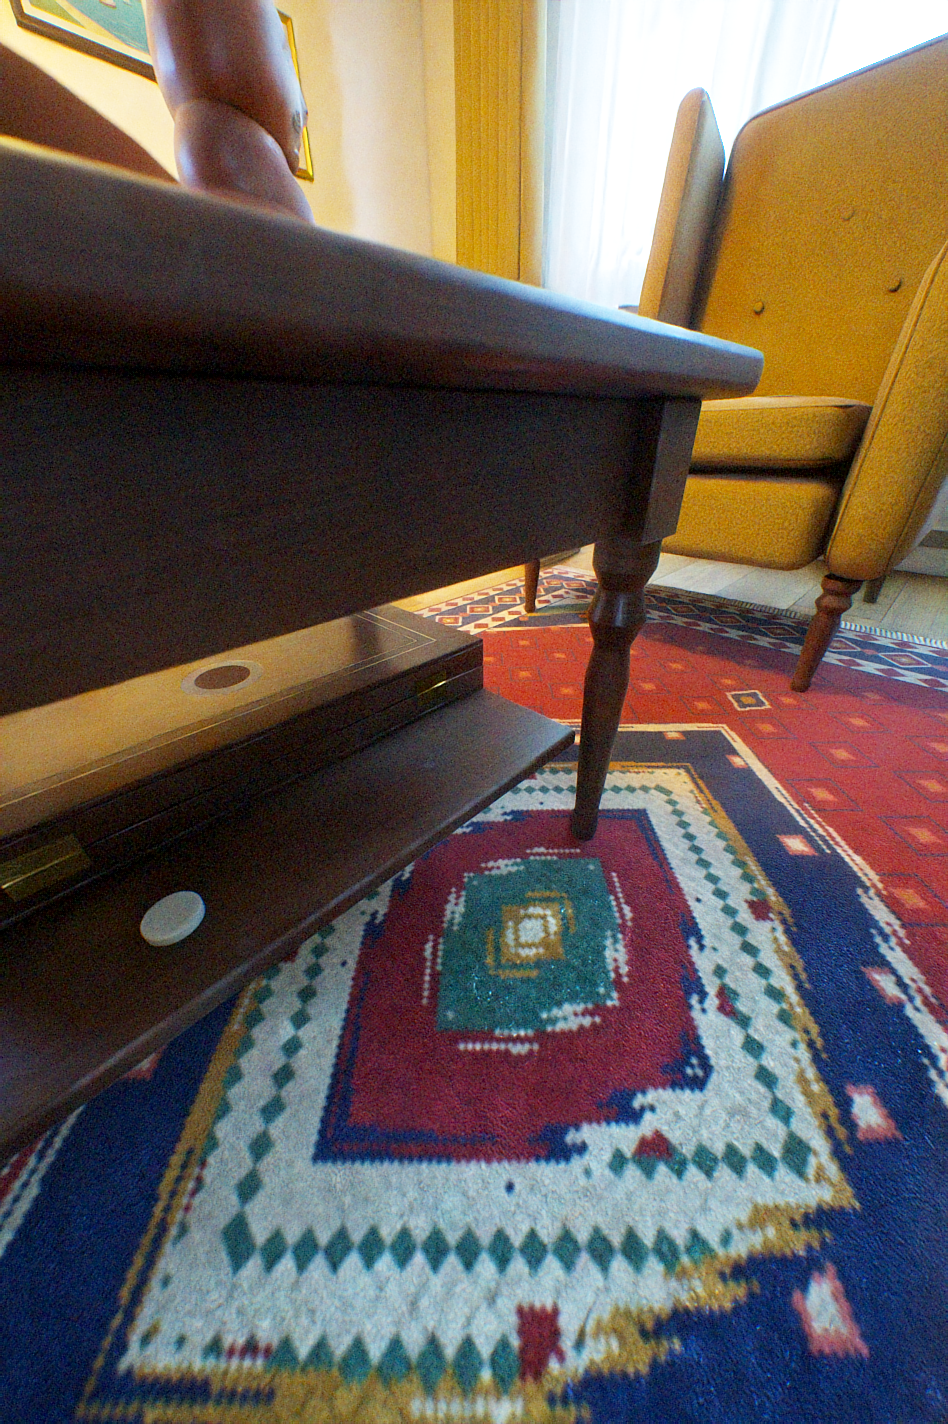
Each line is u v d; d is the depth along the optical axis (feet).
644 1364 0.754
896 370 1.872
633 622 1.224
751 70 4.101
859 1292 0.812
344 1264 0.851
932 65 2.824
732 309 3.750
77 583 0.428
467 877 1.586
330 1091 1.076
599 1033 1.168
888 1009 1.203
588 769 1.534
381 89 6.167
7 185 0.229
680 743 2.235
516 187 5.251
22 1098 0.687
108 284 0.264
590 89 4.853
